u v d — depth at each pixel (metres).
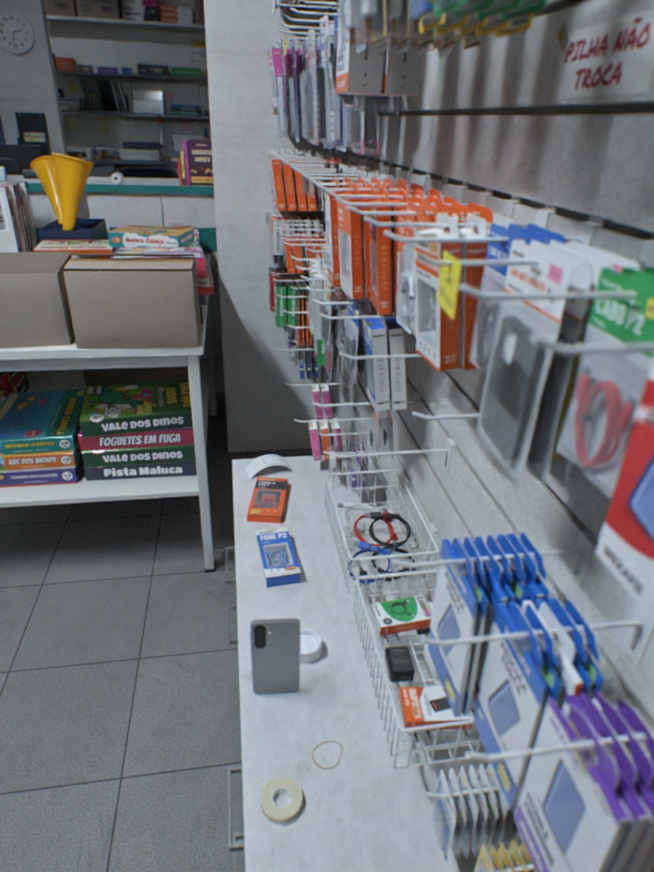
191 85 6.651
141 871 1.178
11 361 1.534
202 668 1.616
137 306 1.496
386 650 0.949
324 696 0.974
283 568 1.207
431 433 1.110
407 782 0.852
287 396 2.580
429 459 1.129
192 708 1.506
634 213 0.531
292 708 0.952
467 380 0.928
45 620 1.750
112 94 6.425
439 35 0.716
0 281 1.437
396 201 0.935
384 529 1.273
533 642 0.514
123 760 1.379
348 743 0.902
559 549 0.682
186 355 1.601
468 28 0.633
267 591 1.186
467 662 0.613
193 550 2.054
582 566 0.634
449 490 1.029
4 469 1.767
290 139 2.104
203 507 1.834
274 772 0.858
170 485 1.840
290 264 1.738
